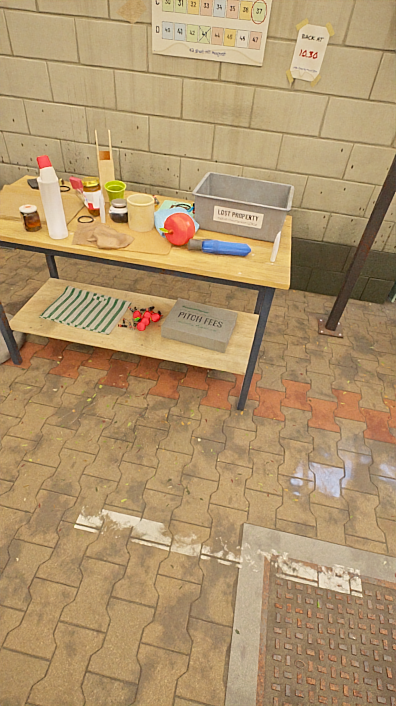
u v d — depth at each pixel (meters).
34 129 2.333
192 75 1.984
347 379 2.103
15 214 1.518
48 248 1.398
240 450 1.712
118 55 1.988
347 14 1.713
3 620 1.189
